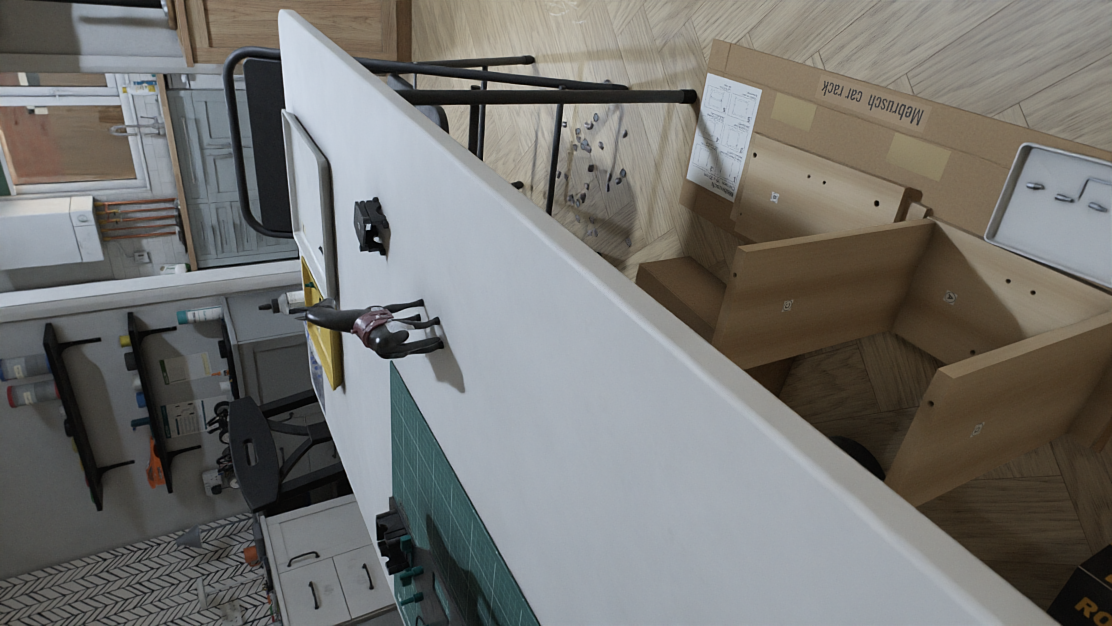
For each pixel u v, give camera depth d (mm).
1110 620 711
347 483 4125
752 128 1208
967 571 211
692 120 1351
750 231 1217
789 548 263
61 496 3298
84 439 3135
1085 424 808
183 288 3094
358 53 2602
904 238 906
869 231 861
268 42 2439
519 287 441
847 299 910
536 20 1823
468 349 546
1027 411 710
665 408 320
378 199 712
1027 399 691
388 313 596
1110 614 710
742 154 1239
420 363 675
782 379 1236
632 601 378
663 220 1483
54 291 2918
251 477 1701
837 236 831
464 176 493
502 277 463
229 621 3277
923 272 955
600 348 364
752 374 1172
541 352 428
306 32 900
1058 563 880
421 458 720
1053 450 863
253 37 2408
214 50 2362
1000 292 868
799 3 1087
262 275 3259
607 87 1499
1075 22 769
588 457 396
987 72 859
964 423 634
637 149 1524
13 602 3267
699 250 1395
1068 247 803
